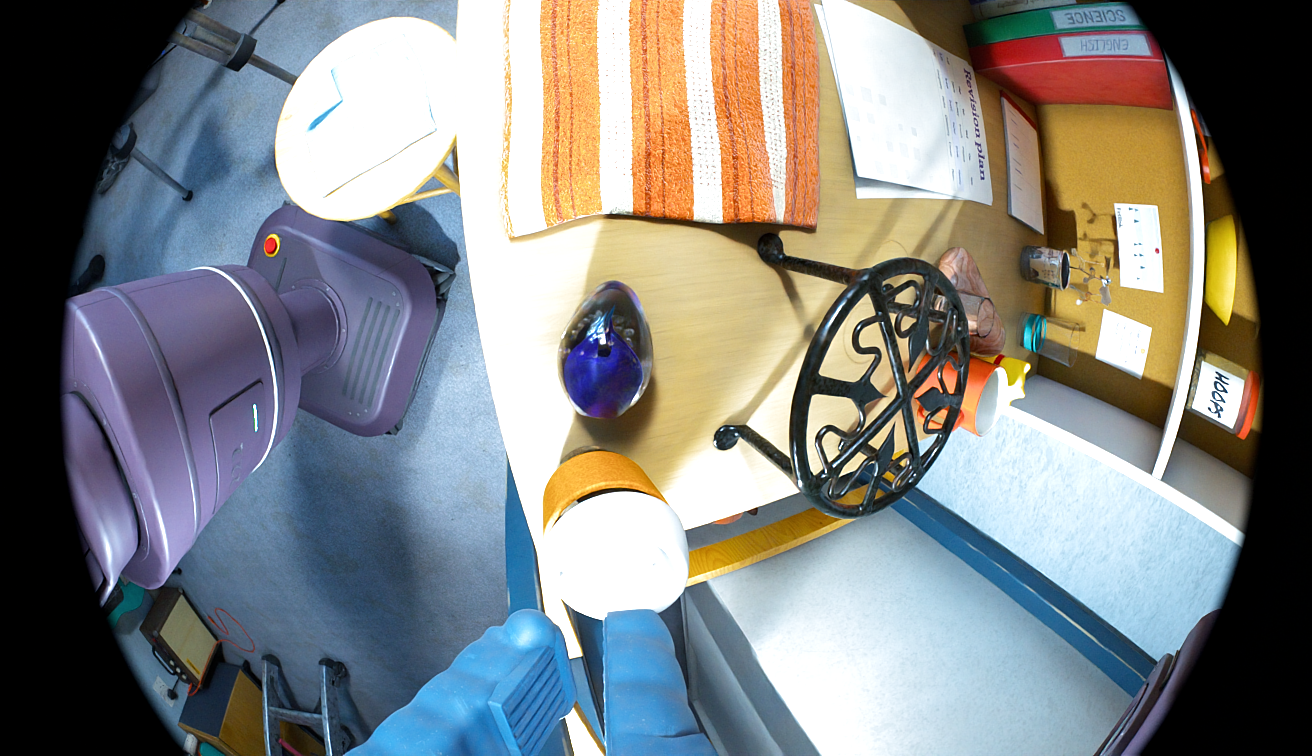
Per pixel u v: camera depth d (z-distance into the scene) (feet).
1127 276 1.102
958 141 1.172
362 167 1.293
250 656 2.928
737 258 1.042
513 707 0.272
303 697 3.405
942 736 1.424
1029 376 1.861
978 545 2.485
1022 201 1.388
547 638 0.364
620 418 1.072
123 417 0.317
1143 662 0.742
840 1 0.863
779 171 0.986
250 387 0.957
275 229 1.780
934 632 2.214
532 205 0.833
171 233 1.607
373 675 3.702
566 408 1.018
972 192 1.265
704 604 3.639
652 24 0.763
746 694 2.892
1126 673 0.813
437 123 1.361
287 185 1.169
